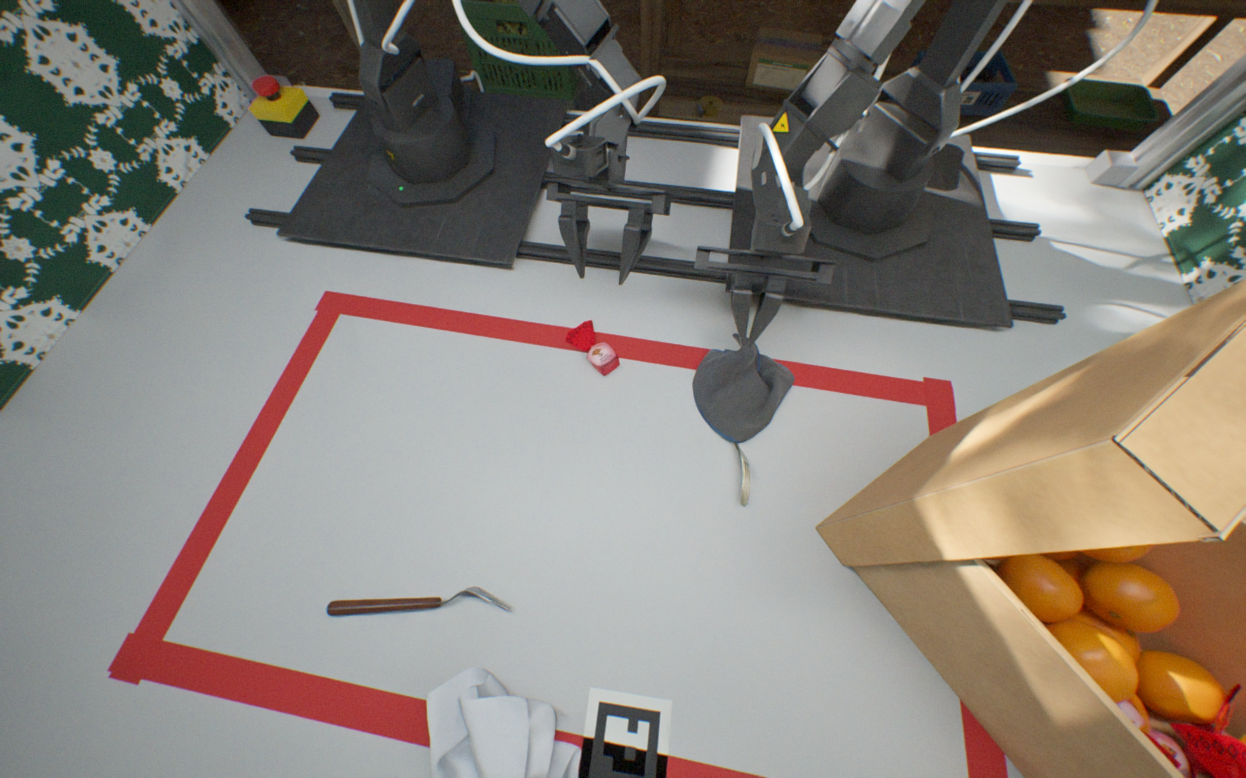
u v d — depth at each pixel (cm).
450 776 39.1
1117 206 69.7
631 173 75.1
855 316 62.1
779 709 43.2
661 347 60.6
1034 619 29.3
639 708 43.4
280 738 43.0
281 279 67.0
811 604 47.0
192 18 72.4
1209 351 20.3
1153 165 67.4
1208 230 61.3
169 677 45.4
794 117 43.6
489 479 53.4
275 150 79.5
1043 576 38.3
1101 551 36.1
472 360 60.4
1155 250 65.9
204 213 73.2
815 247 64.1
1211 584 35.6
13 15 54.9
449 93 72.5
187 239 70.8
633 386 58.2
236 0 256.2
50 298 61.8
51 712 44.3
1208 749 37.1
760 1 243.9
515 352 60.8
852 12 39.2
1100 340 59.7
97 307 65.5
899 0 36.8
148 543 51.1
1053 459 21.5
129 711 44.2
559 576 48.7
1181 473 18.0
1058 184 71.9
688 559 49.1
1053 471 21.8
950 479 29.9
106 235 66.8
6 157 56.0
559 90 161.4
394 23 45.7
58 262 62.1
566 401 57.5
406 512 51.9
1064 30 226.5
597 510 51.6
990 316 58.6
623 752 42.0
